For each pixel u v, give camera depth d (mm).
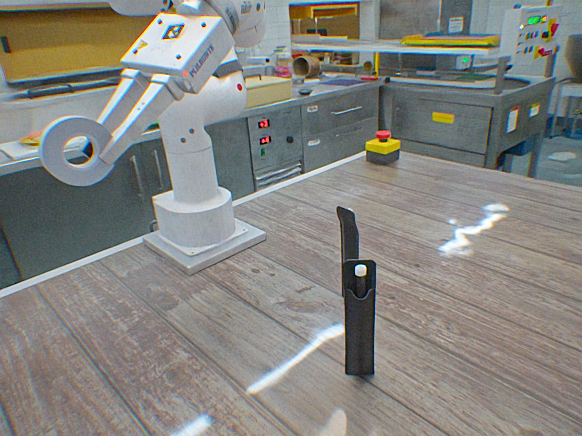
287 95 2269
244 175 2227
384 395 490
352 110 2586
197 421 472
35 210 1609
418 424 454
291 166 2447
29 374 550
